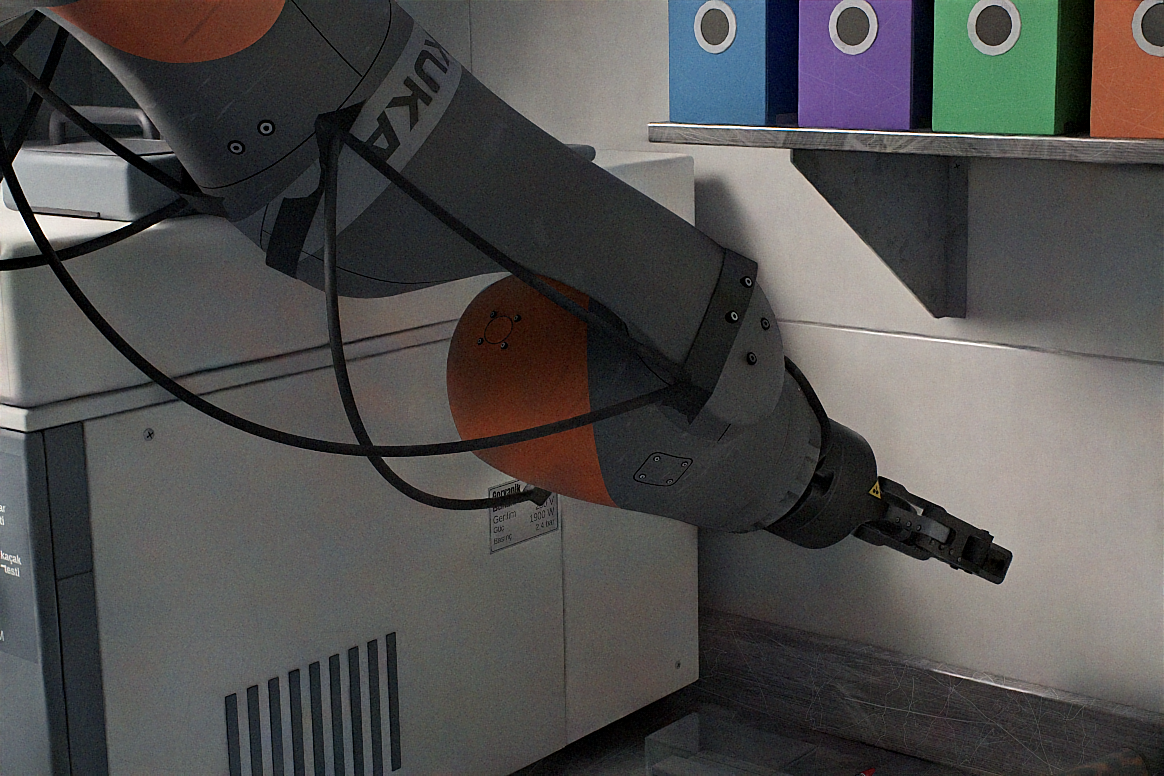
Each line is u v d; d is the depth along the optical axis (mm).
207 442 1025
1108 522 1221
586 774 1310
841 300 1321
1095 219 1191
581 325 945
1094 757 1235
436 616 1188
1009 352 1245
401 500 1150
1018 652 1280
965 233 1246
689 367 912
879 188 1178
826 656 1358
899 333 1296
